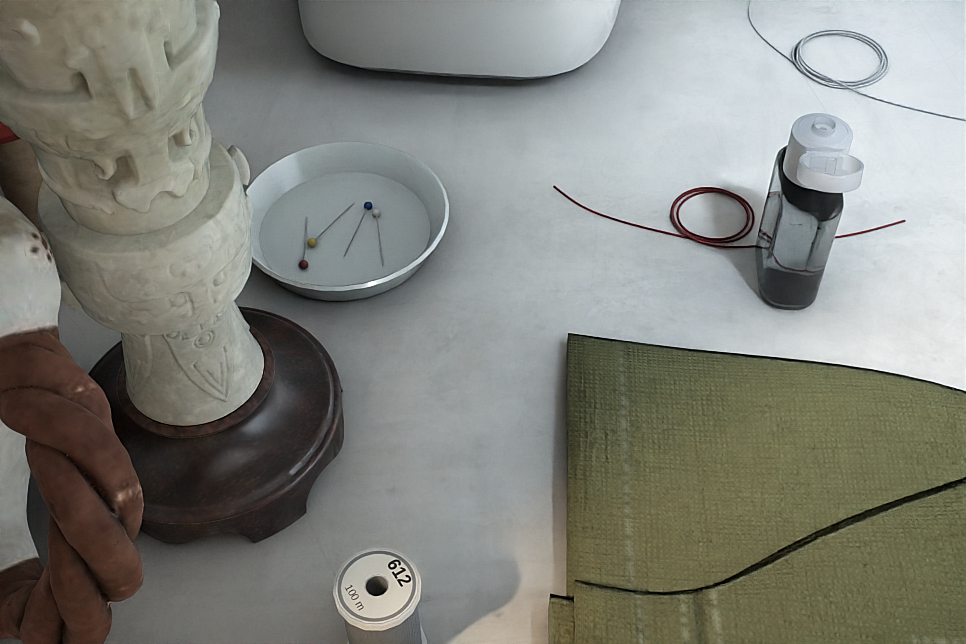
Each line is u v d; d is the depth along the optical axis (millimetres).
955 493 420
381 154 542
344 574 369
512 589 415
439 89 594
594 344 474
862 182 547
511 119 579
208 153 347
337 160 545
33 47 283
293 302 503
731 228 529
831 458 438
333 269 510
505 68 575
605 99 588
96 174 322
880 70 598
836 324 492
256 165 559
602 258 518
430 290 507
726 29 623
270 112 584
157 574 421
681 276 510
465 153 563
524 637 404
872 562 403
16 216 332
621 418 448
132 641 404
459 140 569
